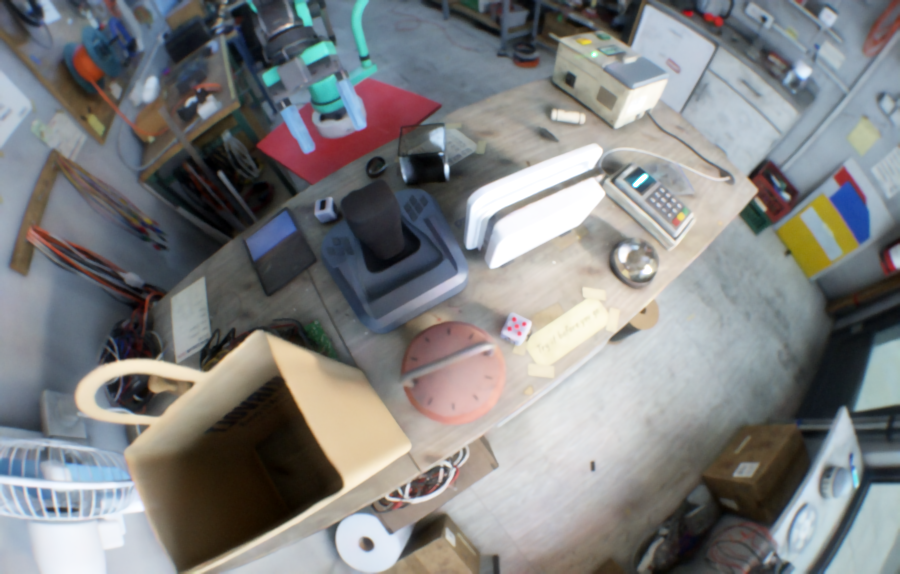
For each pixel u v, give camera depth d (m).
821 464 0.574
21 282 0.221
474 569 0.902
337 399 0.274
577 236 0.501
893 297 0.796
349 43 2.415
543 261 0.487
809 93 0.878
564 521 1.126
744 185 0.545
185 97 0.955
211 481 0.273
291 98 2.126
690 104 1.378
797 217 1.371
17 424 0.139
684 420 1.239
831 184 1.042
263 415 0.341
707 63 1.127
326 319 0.466
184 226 1.050
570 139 0.580
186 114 0.837
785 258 1.509
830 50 0.597
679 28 1.108
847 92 0.647
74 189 0.427
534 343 0.444
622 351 1.368
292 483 0.382
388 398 0.424
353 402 0.310
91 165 0.512
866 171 0.774
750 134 1.153
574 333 0.446
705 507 0.967
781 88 0.836
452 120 0.605
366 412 0.327
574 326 0.450
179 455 0.252
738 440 1.132
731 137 1.271
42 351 0.248
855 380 0.844
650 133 0.591
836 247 1.162
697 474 1.144
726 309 1.412
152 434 0.198
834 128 0.858
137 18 0.809
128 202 0.695
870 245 0.922
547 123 0.597
